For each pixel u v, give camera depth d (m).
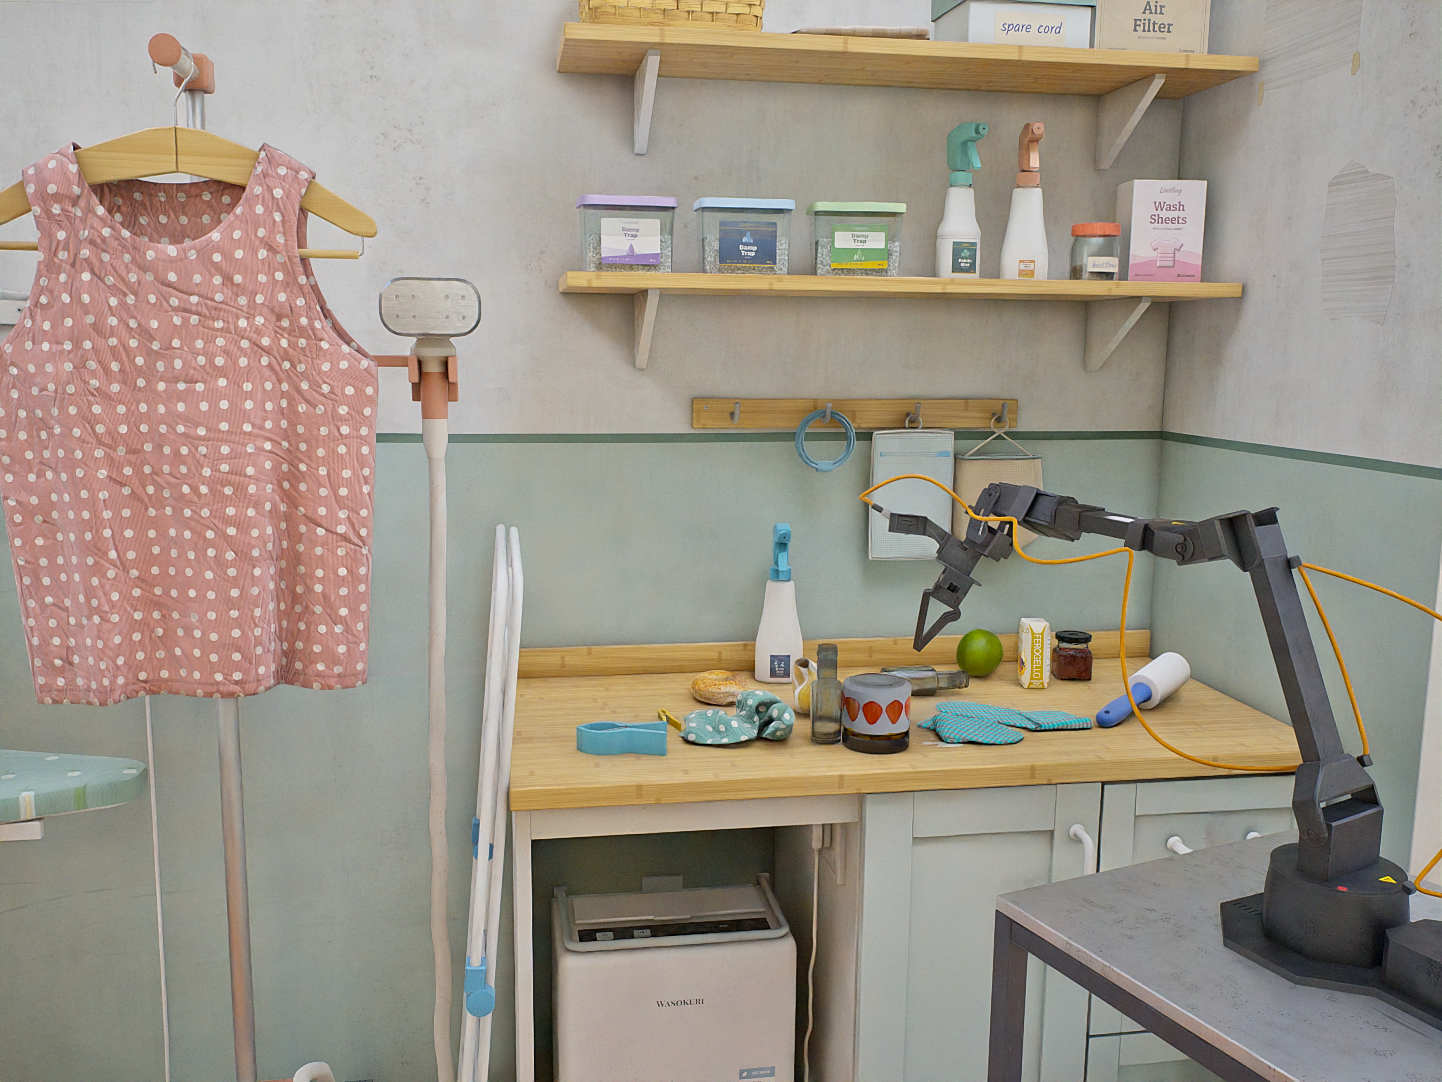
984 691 1.889
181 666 1.482
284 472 1.487
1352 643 1.614
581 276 1.666
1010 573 2.061
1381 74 1.543
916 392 1.987
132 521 1.455
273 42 1.757
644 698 1.836
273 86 1.766
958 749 1.617
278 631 1.519
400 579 1.901
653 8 1.654
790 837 1.946
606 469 1.926
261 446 1.461
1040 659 1.890
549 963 2.036
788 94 1.883
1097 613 2.098
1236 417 1.858
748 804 1.543
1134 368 2.041
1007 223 1.969
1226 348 1.881
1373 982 1.175
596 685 1.903
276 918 1.951
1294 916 1.231
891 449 1.941
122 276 1.407
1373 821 1.250
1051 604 2.081
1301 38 1.694
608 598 1.958
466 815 1.975
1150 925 1.307
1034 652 1.889
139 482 1.450
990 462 1.962
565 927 1.687
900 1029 1.603
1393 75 1.523
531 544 1.925
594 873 2.024
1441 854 1.205
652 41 1.635
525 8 1.804
